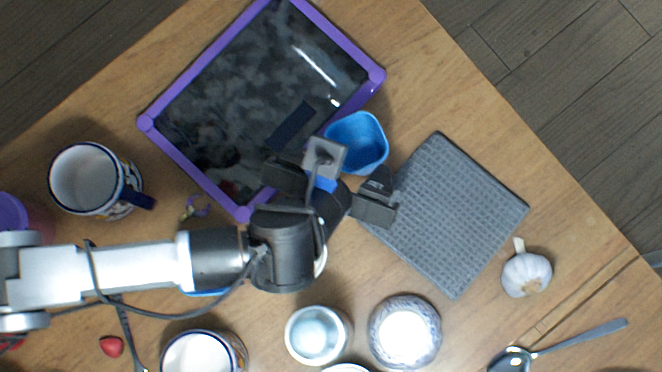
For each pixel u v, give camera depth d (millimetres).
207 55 1218
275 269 927
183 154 1205
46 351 1197
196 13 1240
